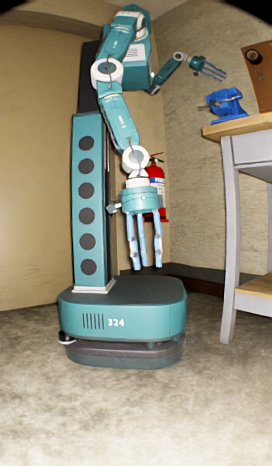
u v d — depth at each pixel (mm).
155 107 1745
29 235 1413
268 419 442
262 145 716
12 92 1205
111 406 596
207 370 751
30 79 1255
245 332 1010
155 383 706
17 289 1389
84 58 780
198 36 1317
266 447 344
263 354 789
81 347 755
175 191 1824
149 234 1797
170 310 717
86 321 739
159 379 728
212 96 744
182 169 1740
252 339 930
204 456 374
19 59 1166
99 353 746
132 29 564
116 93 598
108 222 936
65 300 774
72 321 752
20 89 1232
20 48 1142
